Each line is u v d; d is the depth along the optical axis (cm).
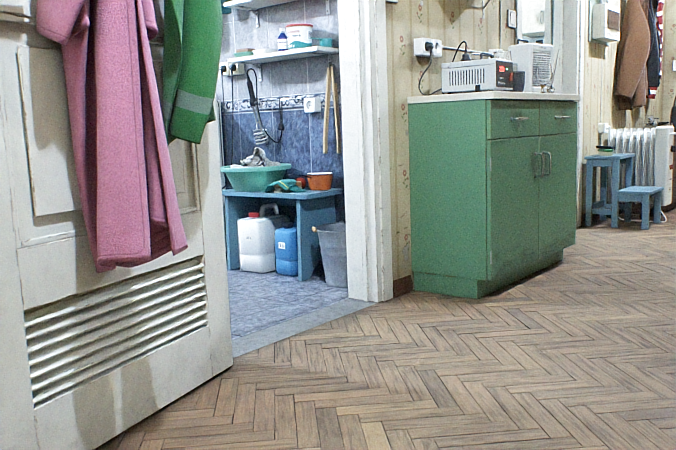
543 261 309.4
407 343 211.1
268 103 340.5
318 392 174.7
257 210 344.8
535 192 282.4
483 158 250.2
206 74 158.9
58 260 135.1
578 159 419.5
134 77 131.3
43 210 131.8
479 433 148.3
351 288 268.8
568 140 307.9
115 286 153.8
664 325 219.5
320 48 295.6
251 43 342.3
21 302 127.2
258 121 346.9
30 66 128.1
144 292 161.0
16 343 126.4
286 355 204.1
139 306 159.0
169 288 167.9
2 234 123.0
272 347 212.1
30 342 132.0
